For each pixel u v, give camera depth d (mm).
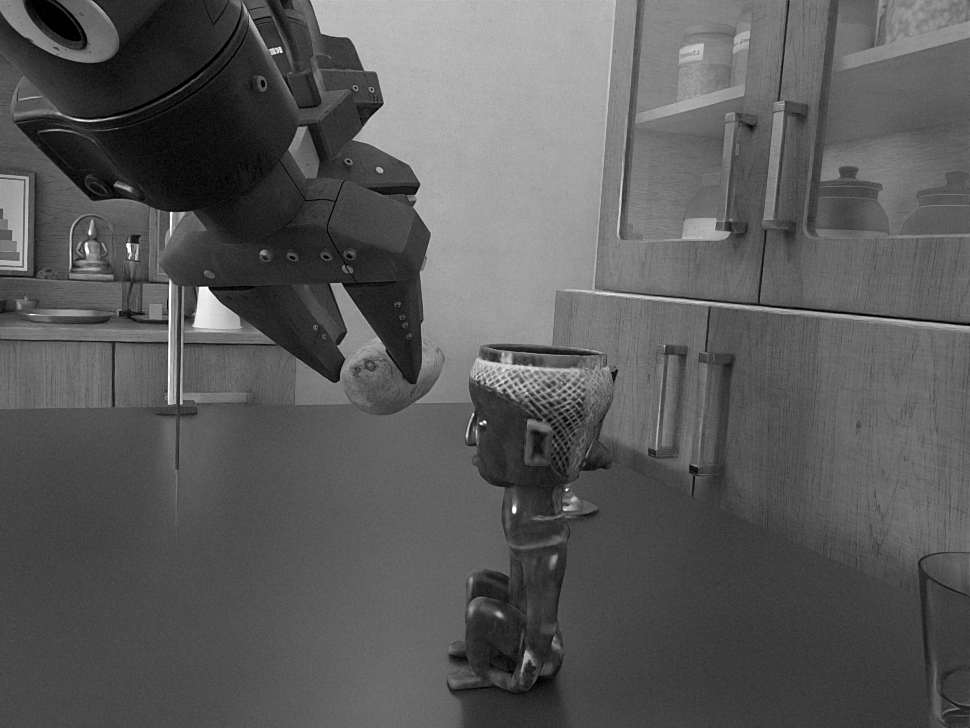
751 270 1113
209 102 300
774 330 958
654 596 623
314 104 410
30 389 1422
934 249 852
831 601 634
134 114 292
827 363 882
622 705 461
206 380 1533
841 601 635
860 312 942
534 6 2172
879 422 819
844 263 963
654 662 515
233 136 314
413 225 382
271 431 1125
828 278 986
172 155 308
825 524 883
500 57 2154
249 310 442
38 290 1700
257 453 996
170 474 879
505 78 2168
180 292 643
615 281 1440
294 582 607
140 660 479
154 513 746
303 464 956
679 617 587
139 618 533
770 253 1079
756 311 987
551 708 453
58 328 1413
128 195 338
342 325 507
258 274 404
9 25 258
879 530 817
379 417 1274
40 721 412
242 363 1555
